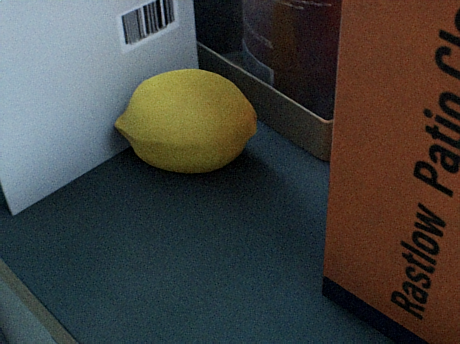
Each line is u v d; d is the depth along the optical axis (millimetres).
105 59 351
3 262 341
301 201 388
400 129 253
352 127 267
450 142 243
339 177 288
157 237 359
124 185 379
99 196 371
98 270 341
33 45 313
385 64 240
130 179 382
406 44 229
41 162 352
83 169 378
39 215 358
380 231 293
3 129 323
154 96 354
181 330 325
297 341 330
